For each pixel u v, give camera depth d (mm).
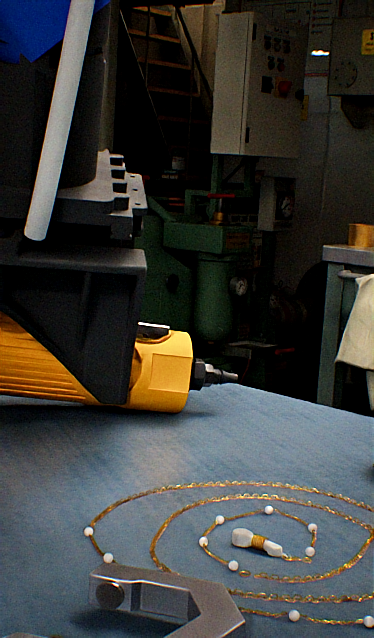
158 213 3271
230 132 3201
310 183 4910
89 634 243
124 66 7586
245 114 3153
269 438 429
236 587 275
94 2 351
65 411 454
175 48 8064
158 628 248
